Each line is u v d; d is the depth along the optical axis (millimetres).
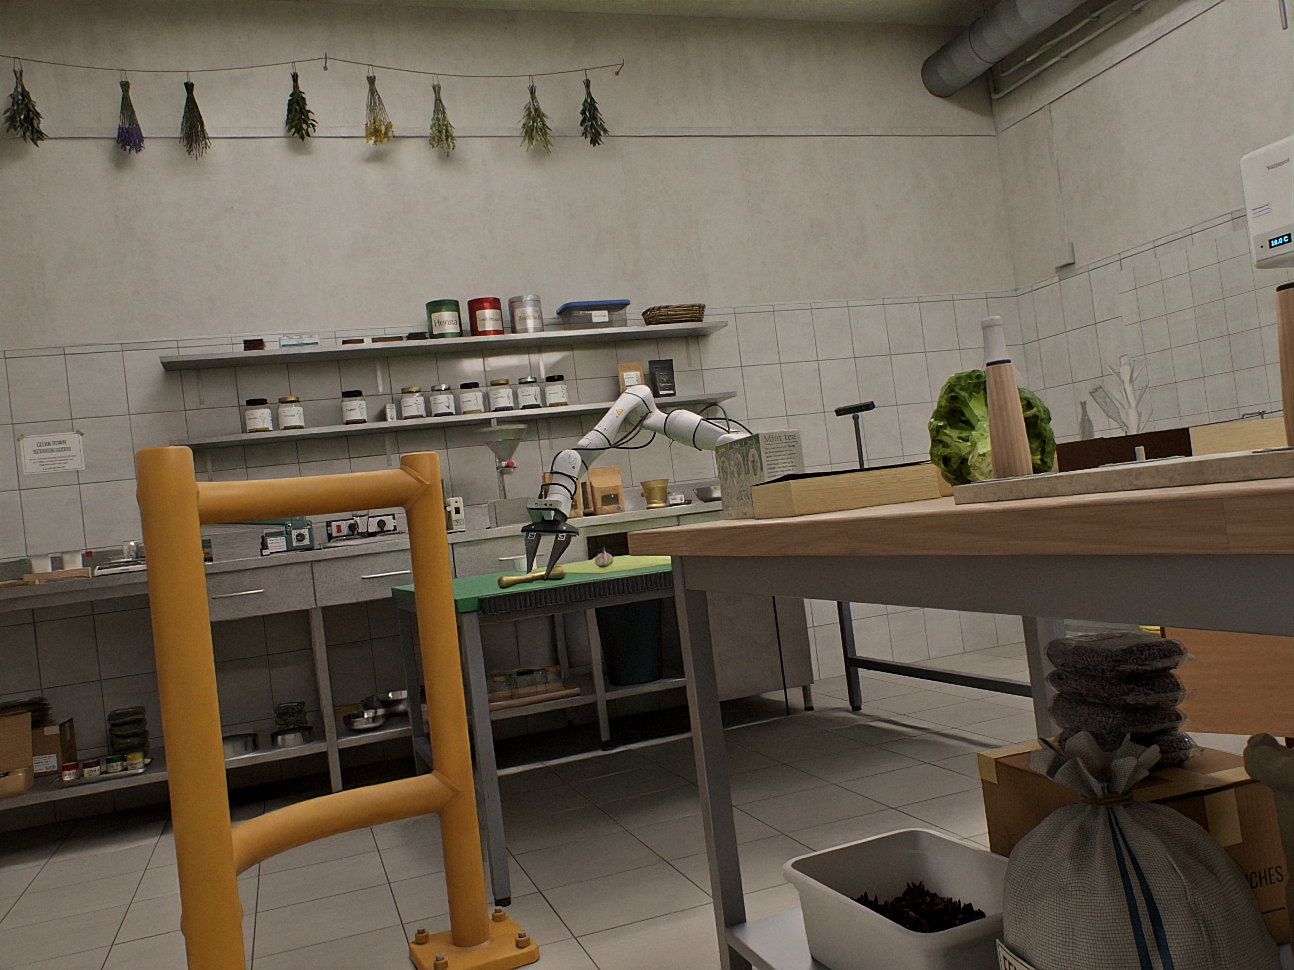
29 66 4166
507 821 3290
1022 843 1120
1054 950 1018
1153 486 808
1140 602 796
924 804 2944
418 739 3636
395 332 4551
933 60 5371
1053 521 795
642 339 4905
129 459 4194
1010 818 1631
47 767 3808
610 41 4943
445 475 4582
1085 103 4986
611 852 2860
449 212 4656
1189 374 4590
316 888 2862
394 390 4535
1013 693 3357
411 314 4577
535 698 4068
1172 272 4616
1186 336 4584
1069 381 5283
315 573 3793
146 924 2739
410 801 2192
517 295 4730
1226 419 4438
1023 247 5491
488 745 2558
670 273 4968
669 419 3032
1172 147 4550
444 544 2266
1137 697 1473
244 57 4424
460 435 4613
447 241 4646
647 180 4960
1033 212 5394
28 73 4164
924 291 5401
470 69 4725
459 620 2599
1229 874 1023
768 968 1537
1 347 4077
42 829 3957
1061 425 5370
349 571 3830
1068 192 5150
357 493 2189
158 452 1585
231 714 4256
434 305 4443
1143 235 4748
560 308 4655
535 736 4566
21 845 3749
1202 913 987
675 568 1721
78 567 3889
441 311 4438
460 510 4079
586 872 2723
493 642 4604
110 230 4223
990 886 1491
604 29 4938
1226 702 1964
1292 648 1884
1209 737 3262
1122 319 4917
